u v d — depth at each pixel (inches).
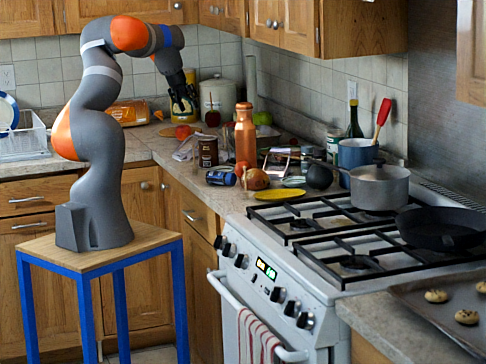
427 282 91.61
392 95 127.28
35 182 150.25
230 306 117.88
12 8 153.50
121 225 126.69
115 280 141.58
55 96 171.67
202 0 159.02
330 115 146.82
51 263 123.33
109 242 125.24
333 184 130.25
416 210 107.40
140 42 132.46
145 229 132.76
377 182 112.57
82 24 157.72
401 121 125.87
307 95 154.24
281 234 107.39
